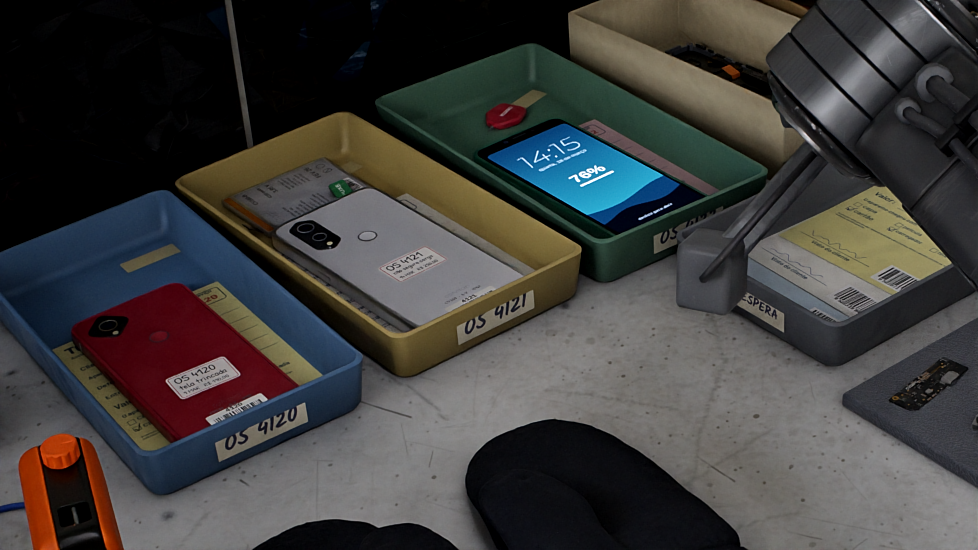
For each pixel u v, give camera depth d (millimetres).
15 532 855
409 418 916
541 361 951
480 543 843
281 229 1034
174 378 925
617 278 1007
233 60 1051
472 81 1158
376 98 1133
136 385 922
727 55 1208
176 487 871
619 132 1130
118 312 974
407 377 943
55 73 975
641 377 939
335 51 1093
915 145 583
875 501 861
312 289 966
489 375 943
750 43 1186
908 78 604
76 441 699
